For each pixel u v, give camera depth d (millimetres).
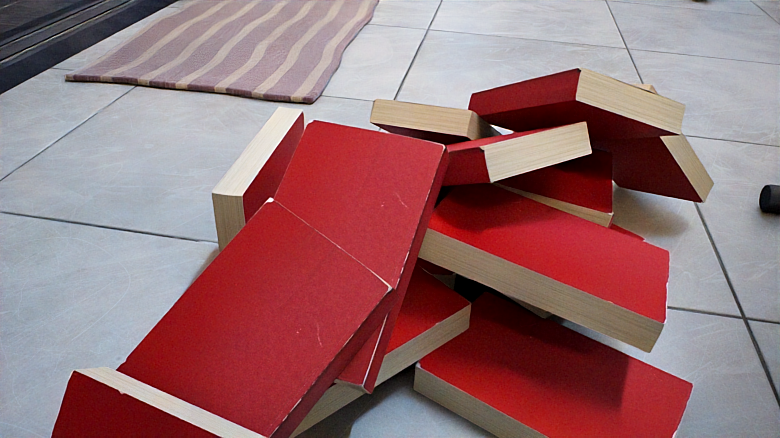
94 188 700
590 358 472
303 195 445
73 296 546
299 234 403
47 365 478
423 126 613
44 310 530
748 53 1232
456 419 451
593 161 638
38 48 1072
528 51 1177
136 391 344
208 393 369
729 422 457
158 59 1045
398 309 417
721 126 917
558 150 468
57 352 490
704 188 658
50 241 613
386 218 425
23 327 511
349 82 1005
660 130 506
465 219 467
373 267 411
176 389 374
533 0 1516
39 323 516
